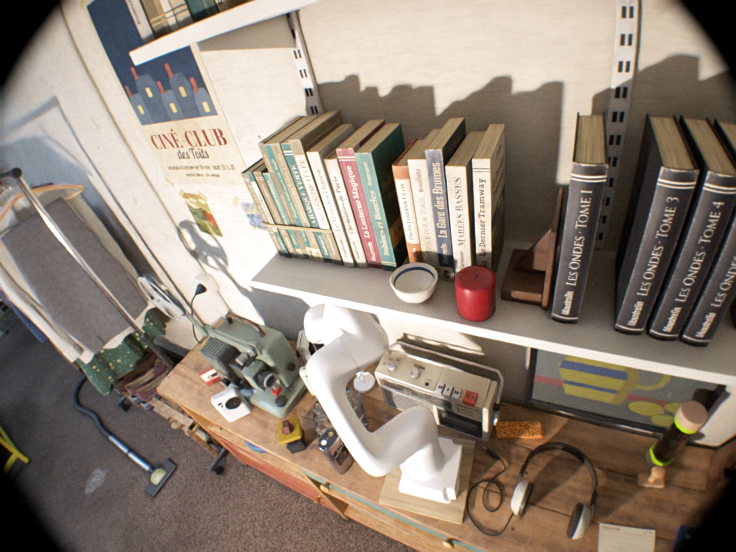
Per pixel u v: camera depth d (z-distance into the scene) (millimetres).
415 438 680
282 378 1085
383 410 1043
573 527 663
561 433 876
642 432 828
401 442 673
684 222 345
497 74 480
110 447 1982
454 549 992
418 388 880
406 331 991
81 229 1200
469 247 520
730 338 394
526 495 726
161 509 1642
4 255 1066
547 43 426
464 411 847
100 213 1437
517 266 535
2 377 2734
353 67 565
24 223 1050
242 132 769
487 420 826
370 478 904
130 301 1393
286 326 1314
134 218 1306
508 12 422
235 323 1116
